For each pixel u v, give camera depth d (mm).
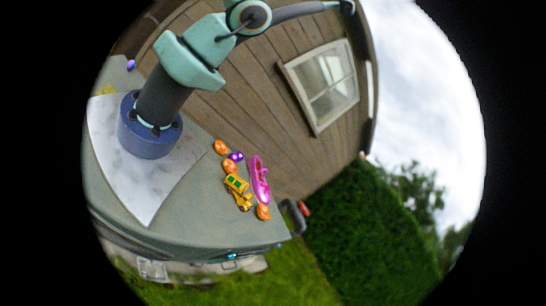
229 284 440
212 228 179
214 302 228
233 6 55
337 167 1722
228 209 259
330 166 1584
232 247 187
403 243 945
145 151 99
